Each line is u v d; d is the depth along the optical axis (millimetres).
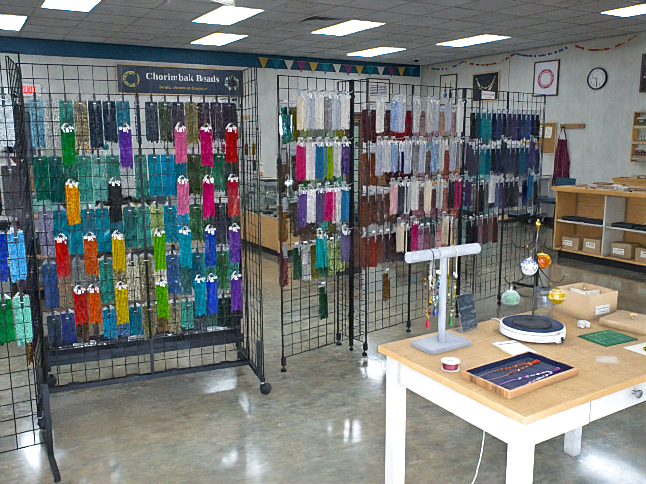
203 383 3829
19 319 2801
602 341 2315
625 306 5479
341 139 4113
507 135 5382
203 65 10676
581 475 2773
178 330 3749
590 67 9716
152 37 9257
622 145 9370
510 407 1768
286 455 2961
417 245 4736
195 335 3829
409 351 2230
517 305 5531
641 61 8993
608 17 7880
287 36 9229
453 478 2755
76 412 3436
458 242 5085
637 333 2406
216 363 3853
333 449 3015
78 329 3545
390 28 8594
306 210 3925
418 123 4506
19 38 9158
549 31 8906
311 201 3950
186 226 3622
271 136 11550
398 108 4359
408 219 4674
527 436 1761
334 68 12051
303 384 3804
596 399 1955
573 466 2848
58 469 2783
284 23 8166
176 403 3545
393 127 4356
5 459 2940
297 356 4287
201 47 10308
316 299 5774
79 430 3226
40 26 8292
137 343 3648
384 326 4947
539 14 7652
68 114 3342
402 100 4362
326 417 3357
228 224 3759
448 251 2216
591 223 7264
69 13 7422
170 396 3640
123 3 6882
